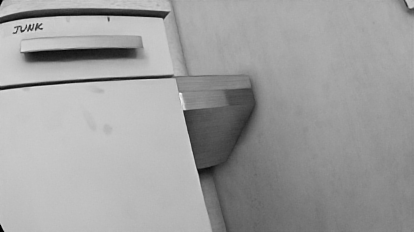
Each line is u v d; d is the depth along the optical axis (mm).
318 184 897
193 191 568
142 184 520
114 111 528
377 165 741
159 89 589
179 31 1412
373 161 750
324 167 877
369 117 753
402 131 679
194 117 932
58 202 433
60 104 478
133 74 567
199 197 571
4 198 376
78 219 443
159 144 558
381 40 701
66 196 443
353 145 797
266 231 1084
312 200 918
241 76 1050
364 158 772
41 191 422
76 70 508
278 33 967
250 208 1142
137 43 550
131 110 546
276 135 1015
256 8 1028
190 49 1354
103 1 556
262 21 1014
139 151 534
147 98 570
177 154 572
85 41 495
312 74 884
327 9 816
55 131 462
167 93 596
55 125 464
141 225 497
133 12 601
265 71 1027
